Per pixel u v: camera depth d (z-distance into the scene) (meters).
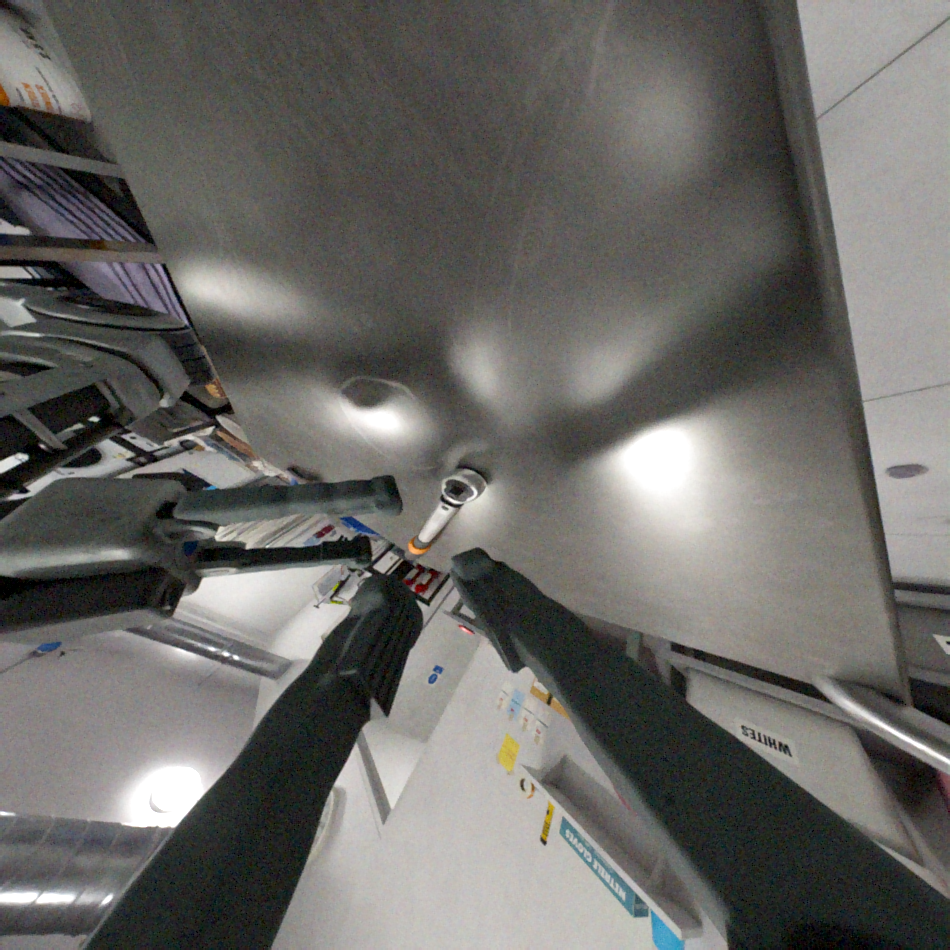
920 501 0.590
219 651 2.780
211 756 2.011
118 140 0.071
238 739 2.279
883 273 0.384
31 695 1.745
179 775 1.713
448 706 1.590
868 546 0.065
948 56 0.269
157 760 1.785
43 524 0.079
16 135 0.759
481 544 0.223
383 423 0.130
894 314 0.408
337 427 0.162
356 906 1.061
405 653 0.074
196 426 1.911
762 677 0.997
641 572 0.131
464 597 0.089
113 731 1.807
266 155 0.057
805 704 0.655
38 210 0.754
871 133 0.314
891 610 0.078
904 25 0.267
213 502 0.101
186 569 0.121
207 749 2.046
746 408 0.053
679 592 0.130
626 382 0.060
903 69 0.282
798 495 0.063
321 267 0.073
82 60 0.058
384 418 0.126
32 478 0.136
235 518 0.106
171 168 0.070
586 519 0.115
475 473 0.122
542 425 0.083
